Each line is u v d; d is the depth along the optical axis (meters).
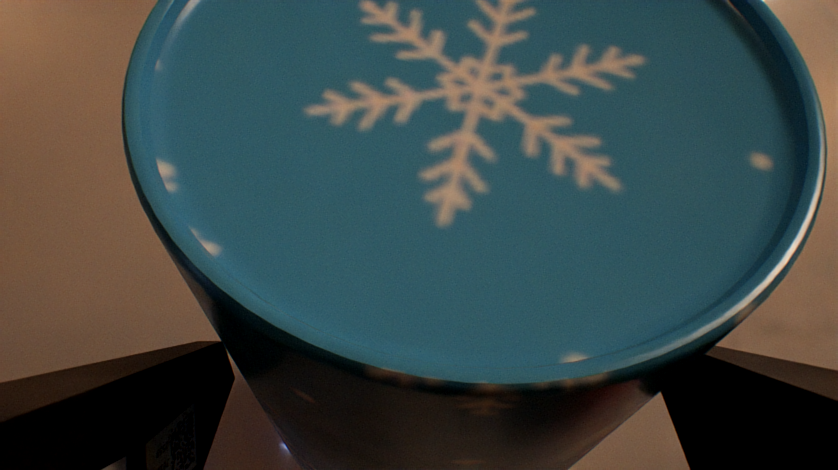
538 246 0.074
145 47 0.086
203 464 0.110
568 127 0.085
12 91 0.247
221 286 0.067
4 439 0.060
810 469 0.072
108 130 0.247
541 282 0.072
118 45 0.255
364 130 0.083
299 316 0.068
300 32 0.093
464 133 0.084
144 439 0.089
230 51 0.091
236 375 0.231
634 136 0.084
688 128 0.085
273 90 0.087
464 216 0.076
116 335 0.231
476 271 0.072
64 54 0.252
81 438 0.073
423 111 0.086
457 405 0.065
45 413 0.067
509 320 0.069
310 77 0.088
